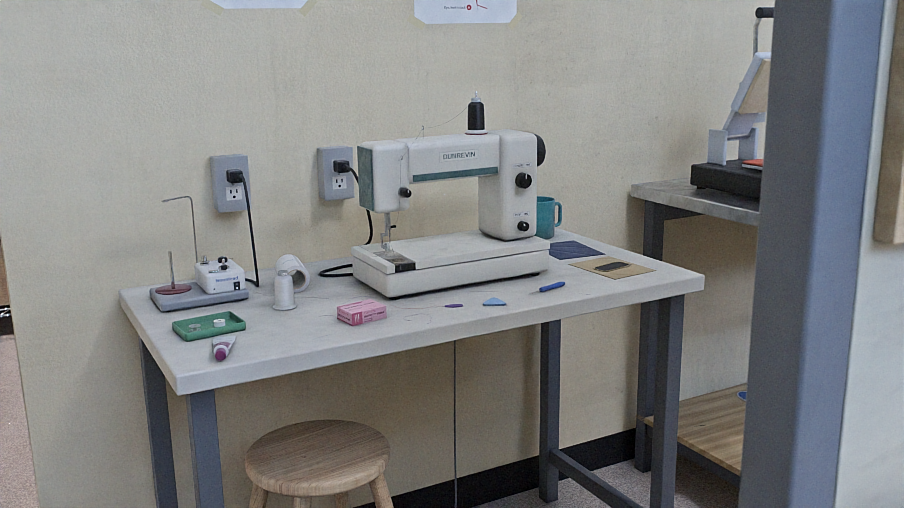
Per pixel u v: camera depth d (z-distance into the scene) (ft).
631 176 8.117
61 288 5.966
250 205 6.320
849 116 1.927
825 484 2.165
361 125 6.750
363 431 6.213
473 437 7.881
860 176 1.986
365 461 5.784
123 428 6.366
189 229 6.293
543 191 7.684
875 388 2.180
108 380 6.244
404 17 6.733
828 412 2.111
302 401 7.002
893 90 1.955
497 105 7.284
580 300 5.714
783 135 1.989
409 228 7.133
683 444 8.005
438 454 7.738
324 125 6.609
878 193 2.022
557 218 7.816
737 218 6.971
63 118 5.753
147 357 6.043
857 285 2.066
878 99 1.961
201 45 6.068
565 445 8.422
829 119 1.898
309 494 5.513
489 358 7.783
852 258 2.033
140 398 6.379
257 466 5.736
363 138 6.780
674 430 6.526
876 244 2.064
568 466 7.712
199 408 4.743
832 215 1.968
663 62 8.016
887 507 2.315
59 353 6.047
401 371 7.380
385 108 6.815
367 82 6.700
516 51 7.262
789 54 1.946
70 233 5.920
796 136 1.959
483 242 6.184
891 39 1.939
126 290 6.047
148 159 6.059
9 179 5.677
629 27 7.755
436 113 7.033
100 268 6.059
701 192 7.601
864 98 1.938
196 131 6.173
